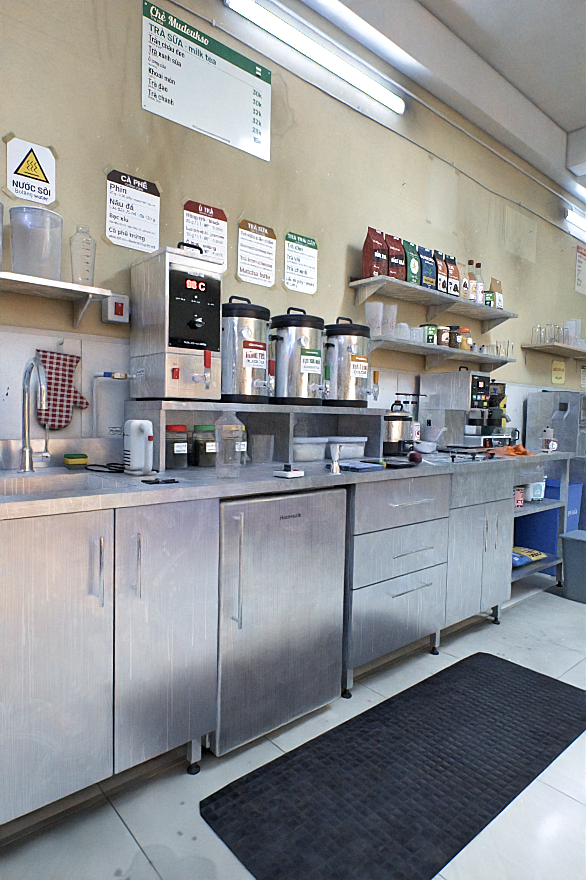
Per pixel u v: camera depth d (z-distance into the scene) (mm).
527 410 4052
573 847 1300
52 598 1207
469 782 1515
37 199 1772
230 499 1555
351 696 1970
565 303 4552
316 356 2235
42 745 1210
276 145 2420
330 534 1802
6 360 1729
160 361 1798
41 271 1795
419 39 2870
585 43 3138
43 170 1779
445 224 3325
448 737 1726
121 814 1375
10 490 1529
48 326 1819
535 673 2173
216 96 2197
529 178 4010
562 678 2149
